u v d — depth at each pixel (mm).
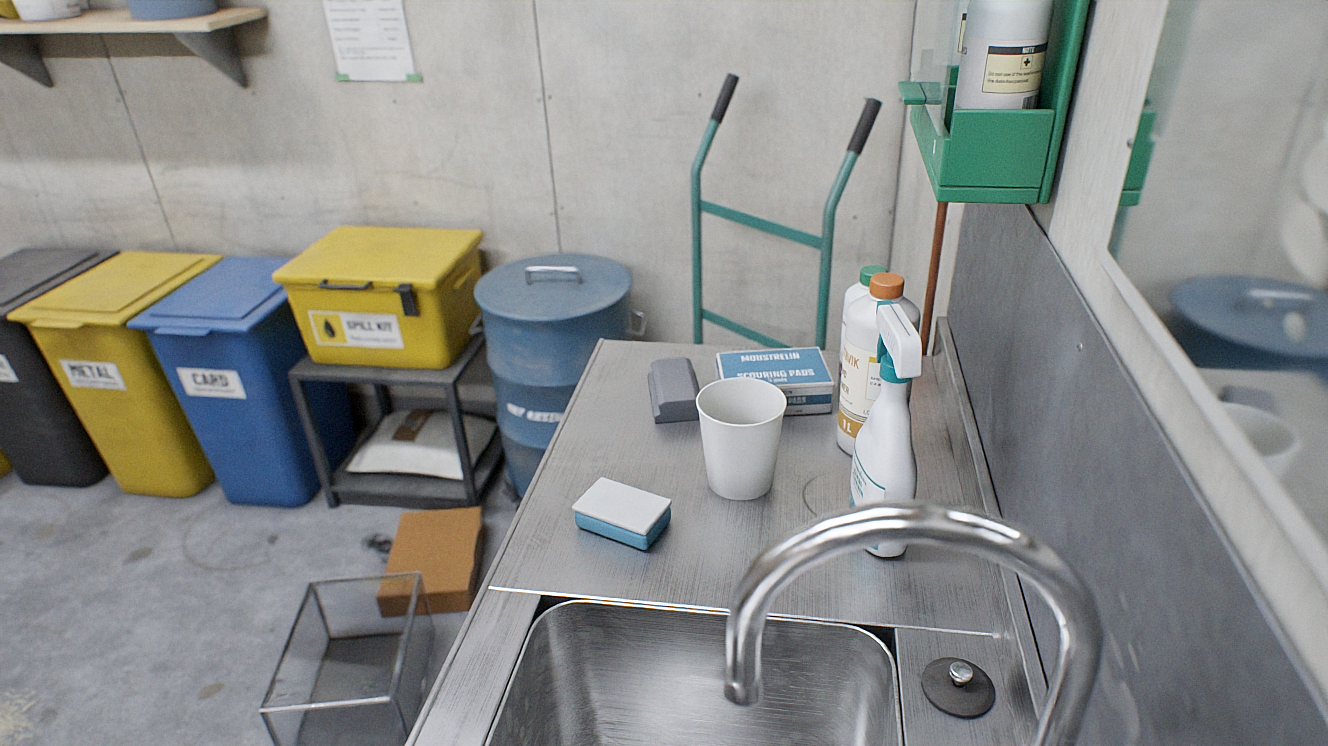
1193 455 479
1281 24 381
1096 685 595
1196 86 463
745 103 2099
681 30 2035
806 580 912
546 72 2136
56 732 1826
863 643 855
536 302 2043
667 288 2394
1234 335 408
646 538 948
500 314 1990
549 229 2356
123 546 2340
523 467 2241
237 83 2233
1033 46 728
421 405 2751
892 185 2147
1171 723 478
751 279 2340
